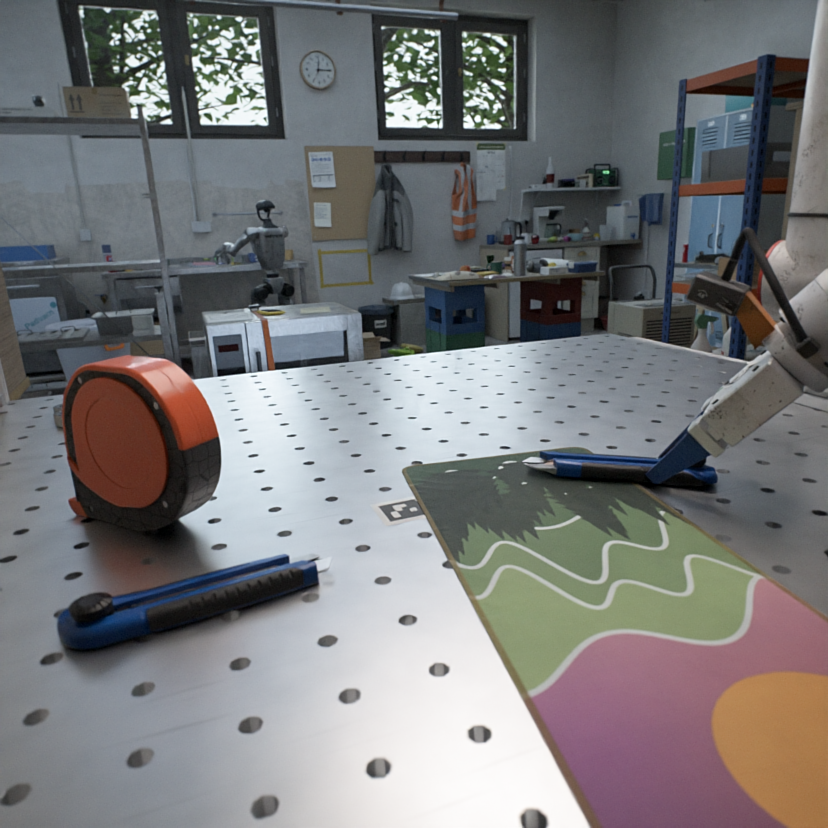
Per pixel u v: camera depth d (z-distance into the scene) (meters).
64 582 0.470
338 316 3.093
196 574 0.474
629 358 1.136
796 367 0.501
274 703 0.342
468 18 5.896
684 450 0.555
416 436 0.760
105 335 3.688
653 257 6.217
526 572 0.456
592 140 6.481
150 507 0.527
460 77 5.992
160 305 3.303
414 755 0.305
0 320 1.530
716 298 0.527
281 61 5.320
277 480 0.644
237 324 2.940
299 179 5.607
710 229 4.852
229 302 5.668
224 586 0.427
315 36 5.360
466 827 0.268
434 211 6.102
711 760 0.294
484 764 0.299
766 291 0.617
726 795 0.277
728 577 0.441
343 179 5.719
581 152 6.473
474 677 0.356
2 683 0.366
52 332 3.807
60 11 4.848
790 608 0.404
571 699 0.335
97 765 0.307
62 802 0.288
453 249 6.266
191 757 0.309
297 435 0.781
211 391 1.012
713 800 0.274
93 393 0.517
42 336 3.583
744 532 0.504
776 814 0.267
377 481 0.632
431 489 0.604
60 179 4.999
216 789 0.291
